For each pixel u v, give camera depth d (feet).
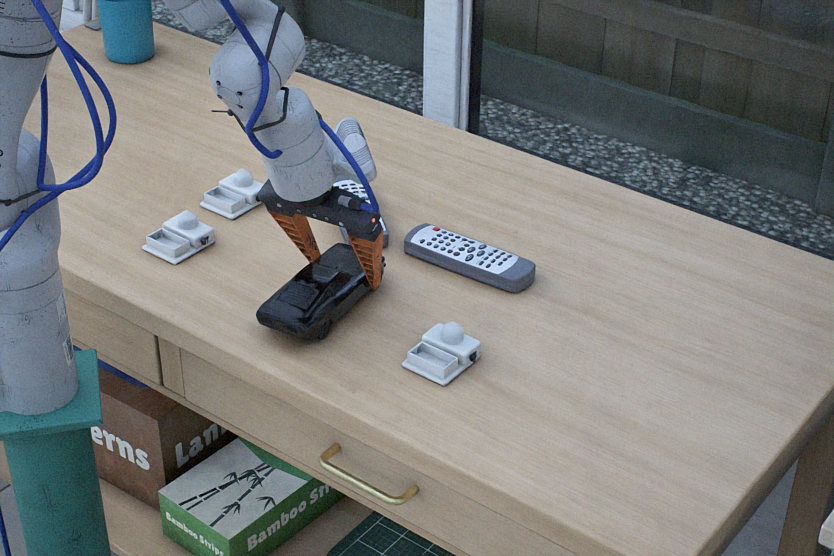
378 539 6.821
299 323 4.767
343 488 4.974
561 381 4.703
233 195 5.670
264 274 5.256
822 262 5.372
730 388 4.679
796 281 5.254
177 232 5.399
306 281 4.904
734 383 4.703
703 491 4.235
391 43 13.070
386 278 5.241
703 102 11.262
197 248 5.378
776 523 6.292
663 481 4.273
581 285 5.214
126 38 6.805
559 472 4.303
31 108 6.456
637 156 11.639
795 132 10.853
